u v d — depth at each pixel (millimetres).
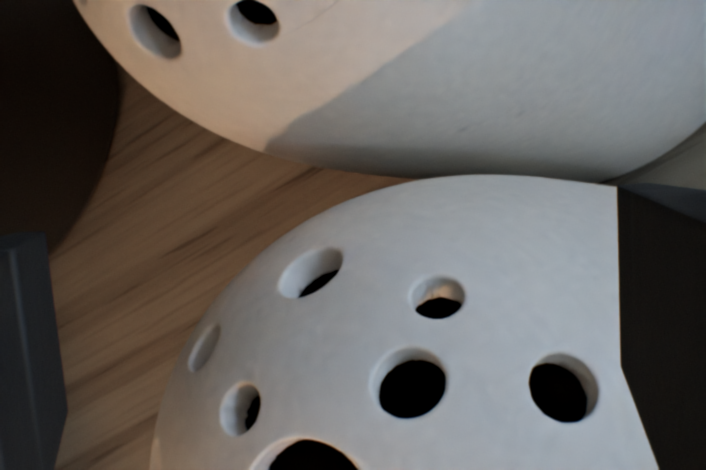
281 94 236
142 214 358
